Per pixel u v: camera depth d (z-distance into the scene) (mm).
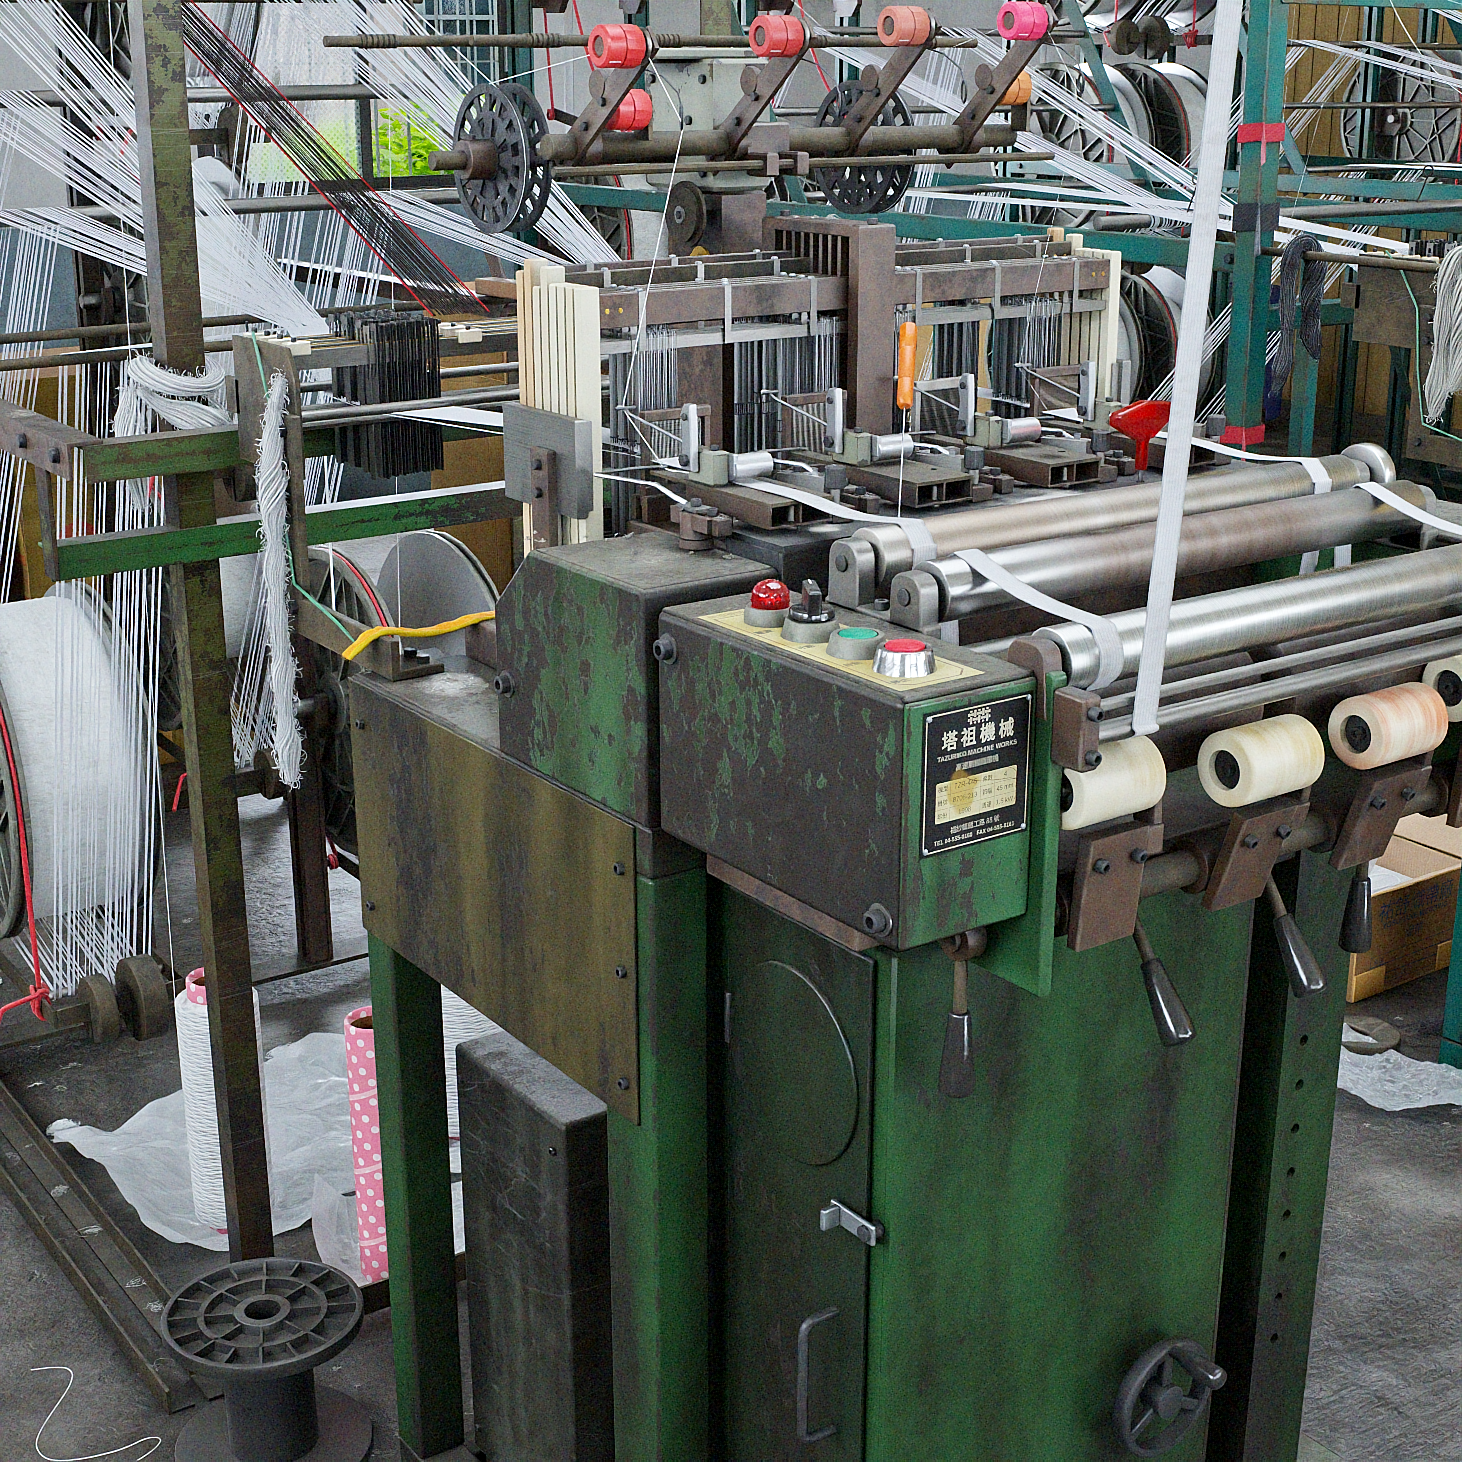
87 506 4012
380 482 6715
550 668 1539
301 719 3098
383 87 2992
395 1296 2021
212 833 2278
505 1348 1966
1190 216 3257
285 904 3538
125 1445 2146
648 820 1469
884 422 1763
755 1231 1576
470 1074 1919
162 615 3669
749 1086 1538
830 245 1731
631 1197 1591
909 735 1219
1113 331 1910
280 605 1947
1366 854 1485
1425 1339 2323
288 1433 2087
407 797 1784
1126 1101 1555
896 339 1772
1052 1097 1505
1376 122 6465
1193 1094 1600
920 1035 1410
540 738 1570
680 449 1642
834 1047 1439
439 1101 1952
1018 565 1386
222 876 2298
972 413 1704
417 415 1928
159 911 3508
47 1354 2298
